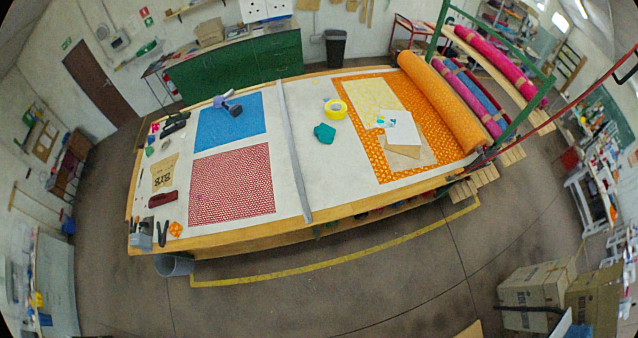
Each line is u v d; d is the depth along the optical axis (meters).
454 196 1.600
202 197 0.904
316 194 0.923
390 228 1.702
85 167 2.110
